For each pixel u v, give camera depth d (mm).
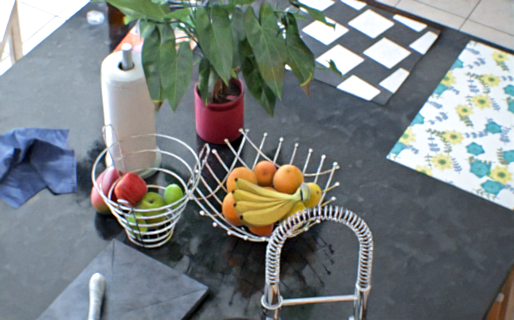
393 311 2662
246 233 2800
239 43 2783
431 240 2836
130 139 2919
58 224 2870
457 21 5244
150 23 2660
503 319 3173
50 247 2809
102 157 3062
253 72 2868
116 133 2910
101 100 3245
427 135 3137
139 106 2875
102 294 2634
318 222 2710
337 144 3108
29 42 5099
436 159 3063
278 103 3239
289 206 2761
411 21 3547
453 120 3187
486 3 5362
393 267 2767
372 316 2650
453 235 2850
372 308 2669
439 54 3422
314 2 3620
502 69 3369
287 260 2784
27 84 3300
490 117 3199
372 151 3087
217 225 2720
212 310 2662
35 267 2758
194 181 2775
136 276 2716
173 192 2799
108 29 3507
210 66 2890
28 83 3303
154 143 2994
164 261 2778
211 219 2888
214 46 2637
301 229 2757
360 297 2399
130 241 2828
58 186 2970
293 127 3160
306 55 2778
